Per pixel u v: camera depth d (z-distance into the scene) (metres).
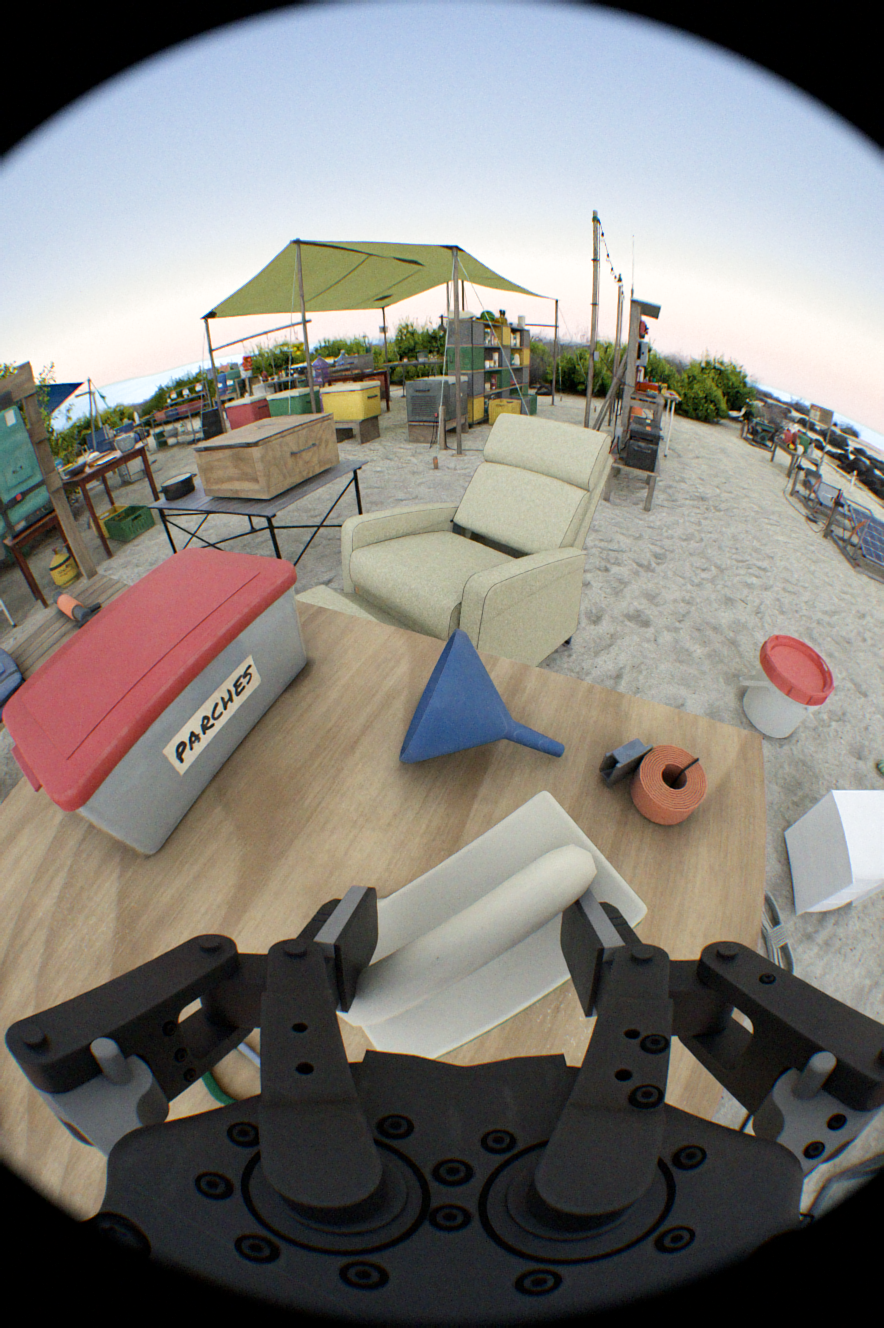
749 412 8.240
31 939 0.178
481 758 0.350
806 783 1.039
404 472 3.288
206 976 0.054
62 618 1.186
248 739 0.367
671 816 0.277
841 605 1.839
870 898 0.670
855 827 0.660
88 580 1.402
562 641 1.475
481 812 0.312
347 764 0.348
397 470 3.343
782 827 0.945
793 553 2.322
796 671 1.114
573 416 5.619
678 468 3.662
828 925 0.670
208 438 5.850
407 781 0.335
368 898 0.103
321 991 0.052
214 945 0.063
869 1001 0.422
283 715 0.390
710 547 2.281
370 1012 0.078
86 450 13.455
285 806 0.316
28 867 0.231
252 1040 0.174
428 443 4.066
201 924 0.234
